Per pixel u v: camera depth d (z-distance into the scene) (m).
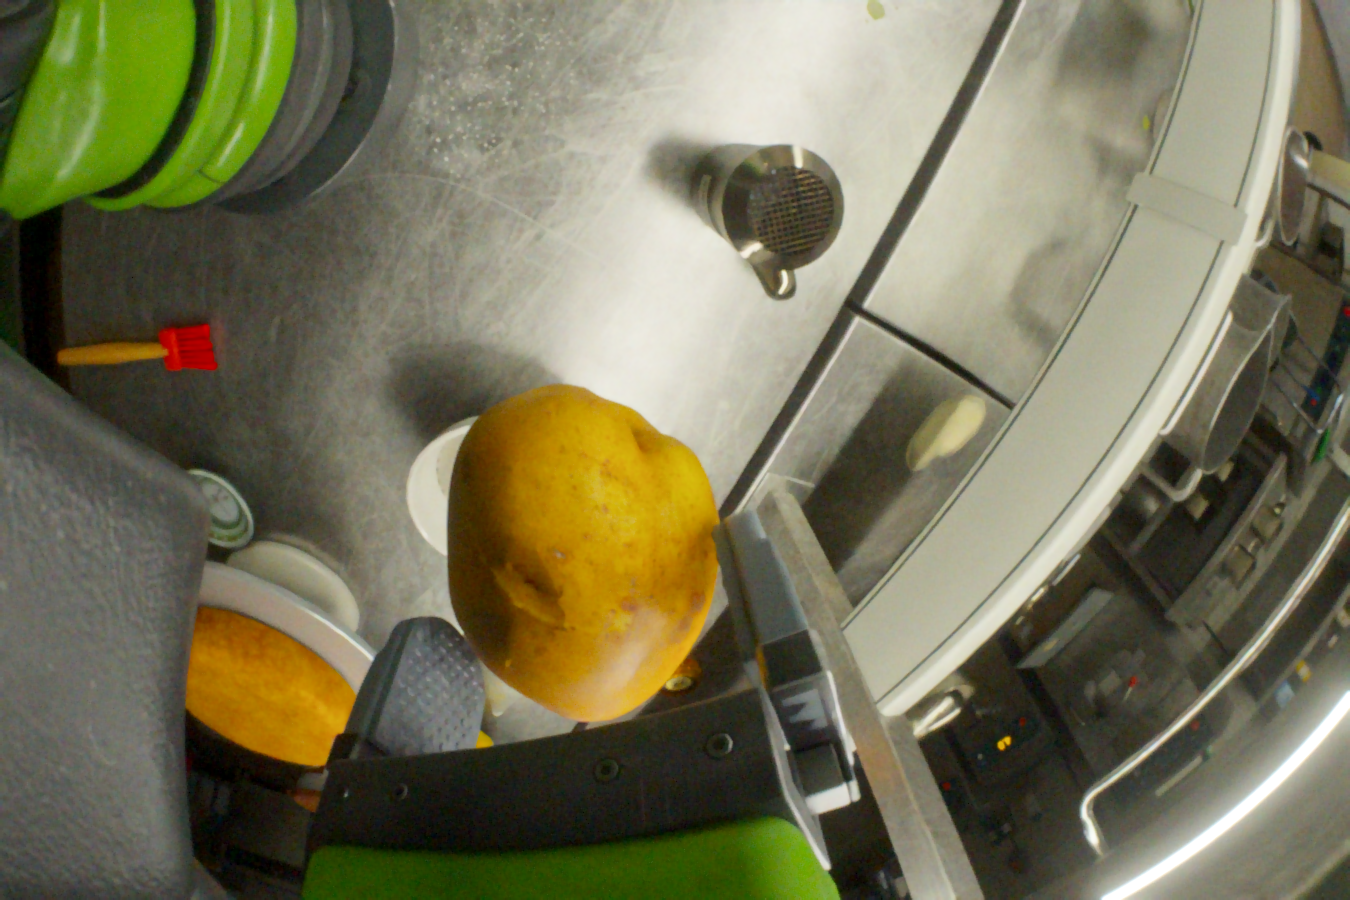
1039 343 0.432
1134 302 0.186
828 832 3.376
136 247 0.235
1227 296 0.140
